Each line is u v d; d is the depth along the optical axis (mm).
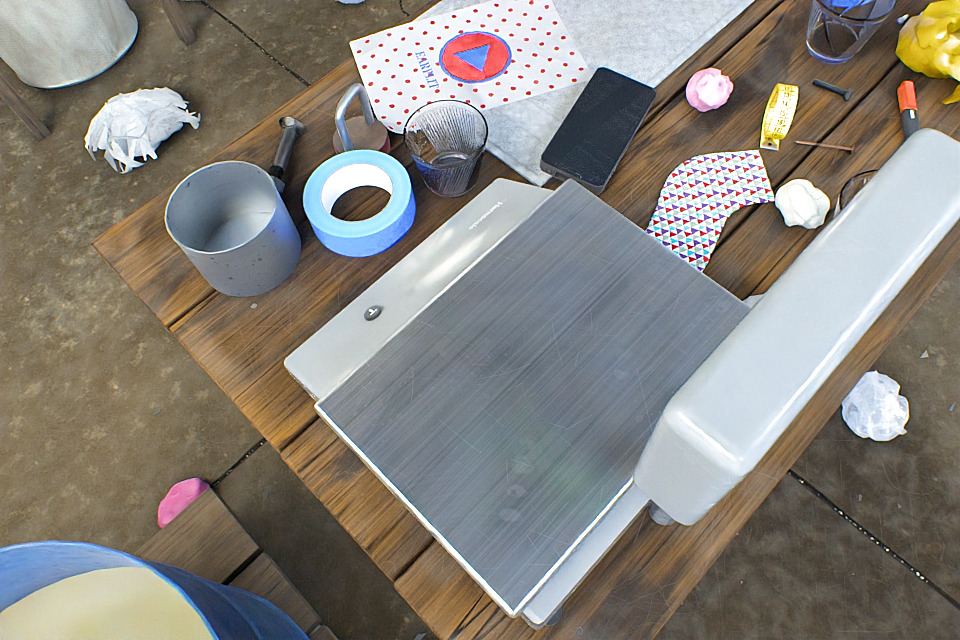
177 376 1605
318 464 676
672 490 295
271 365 726
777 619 1317
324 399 593
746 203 787
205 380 1597
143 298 770
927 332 1567
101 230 1804
